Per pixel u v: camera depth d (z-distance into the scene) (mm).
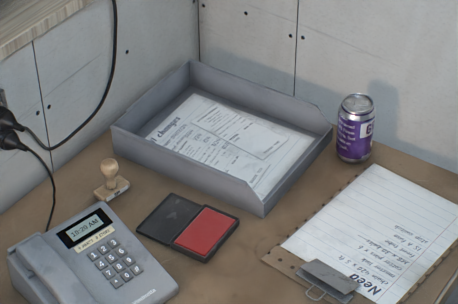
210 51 2008
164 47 1907
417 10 1646
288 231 1609
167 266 1548
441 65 1678
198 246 1563
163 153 1688
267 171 1722
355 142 1699
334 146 1783
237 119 1840
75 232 1513
